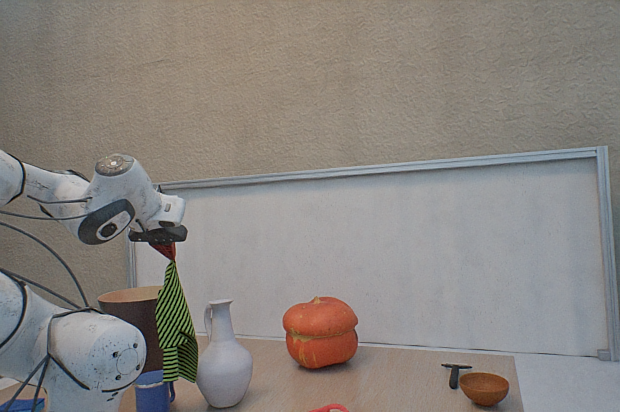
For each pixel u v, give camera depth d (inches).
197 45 82.74
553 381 48.54
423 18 67.94
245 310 72.55
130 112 88.40
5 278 21.90
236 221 73.30
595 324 55.12
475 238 60.14
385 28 70.05
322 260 67.96
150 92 86.63
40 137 97.41
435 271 61.87
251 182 70.80
